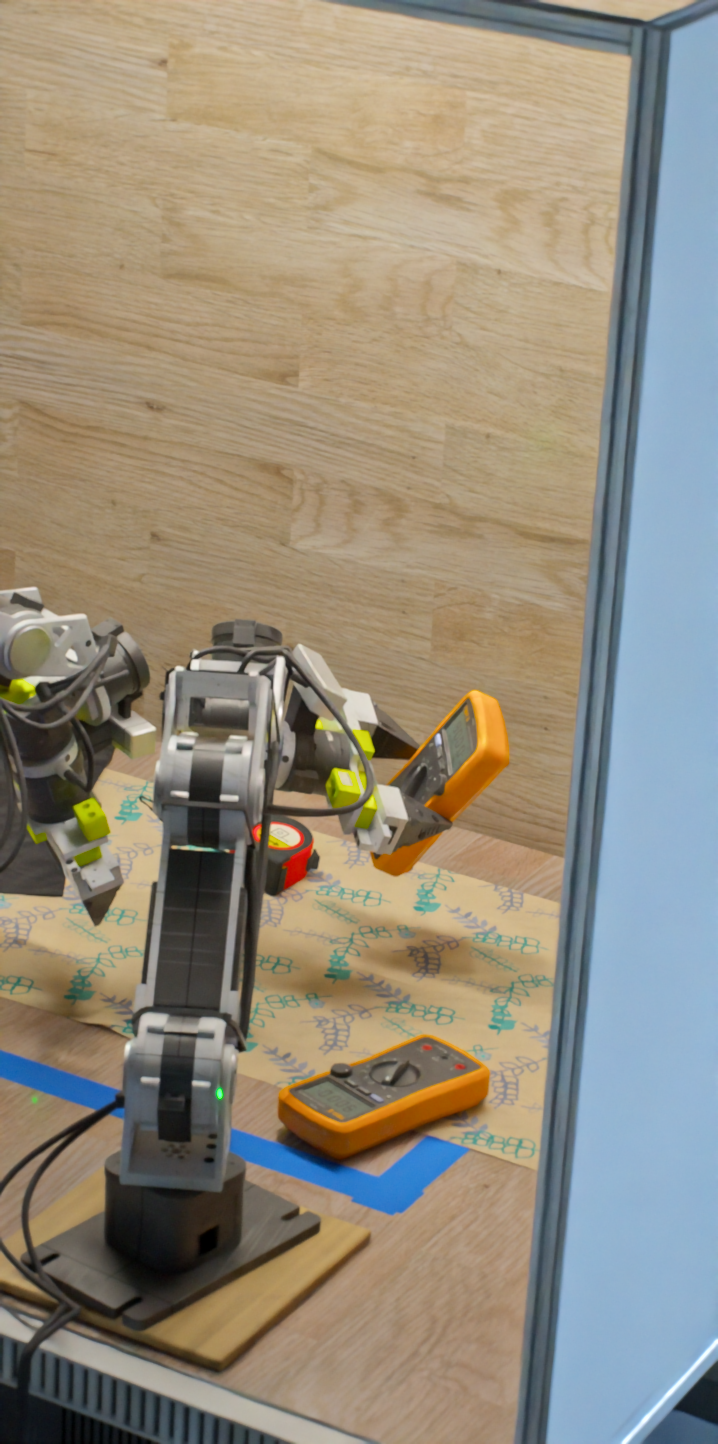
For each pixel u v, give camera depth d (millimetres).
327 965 3358
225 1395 2732
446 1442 2687
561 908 2457
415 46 3385
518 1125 3112
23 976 3307
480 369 3461
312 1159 3045
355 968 3355
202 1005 2857
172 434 3657
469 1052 3223
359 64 3420
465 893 3506
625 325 2300
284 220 3514
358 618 3618
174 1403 2733
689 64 2249
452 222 3426
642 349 2294
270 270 3540
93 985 3299
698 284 2342
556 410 3435
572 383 3418
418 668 3602
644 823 2482
